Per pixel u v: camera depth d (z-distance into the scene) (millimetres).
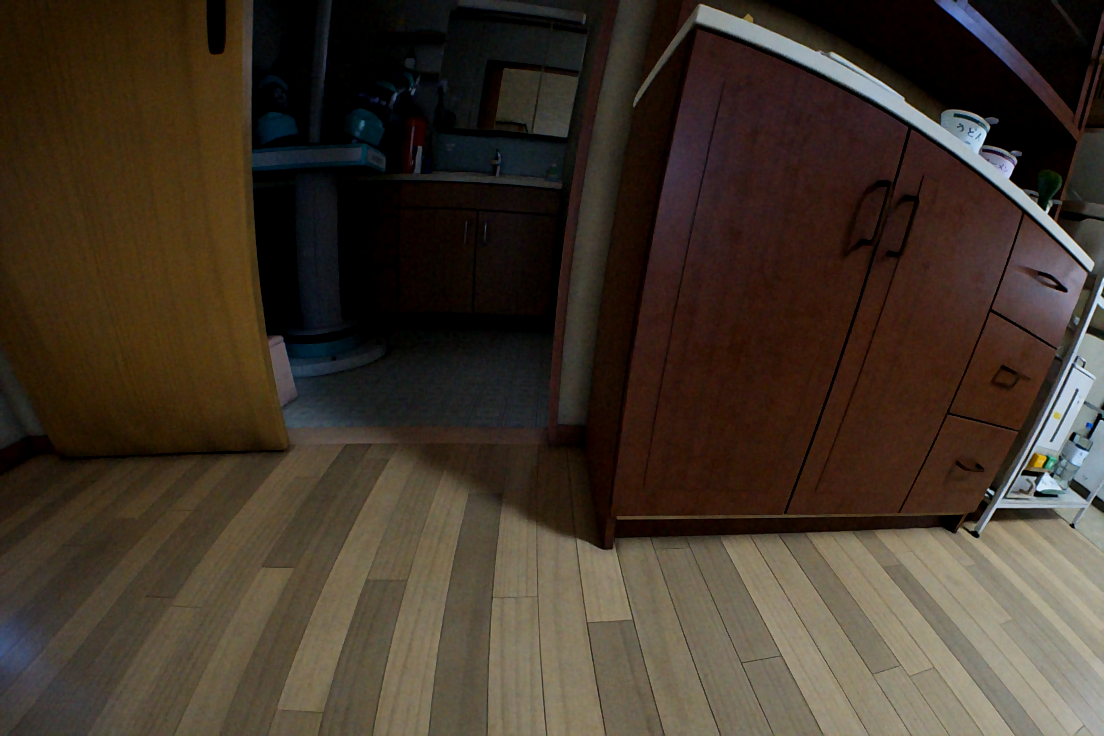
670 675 585
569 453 1056
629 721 510
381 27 1129
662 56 446
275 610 471
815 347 638
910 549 1015
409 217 1491
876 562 934
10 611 228
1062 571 1112
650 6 529
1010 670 702
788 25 590
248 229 501
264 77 669
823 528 988
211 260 491
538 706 496
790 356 635
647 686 561
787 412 696
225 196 440
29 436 427
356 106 860
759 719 549
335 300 1224
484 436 1043
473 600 610
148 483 551
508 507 822
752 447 718
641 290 522
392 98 911
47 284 313
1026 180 772
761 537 923
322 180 937
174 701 299
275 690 381
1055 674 707
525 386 1391
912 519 1089
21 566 278
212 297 530
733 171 449
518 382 1412
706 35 334
